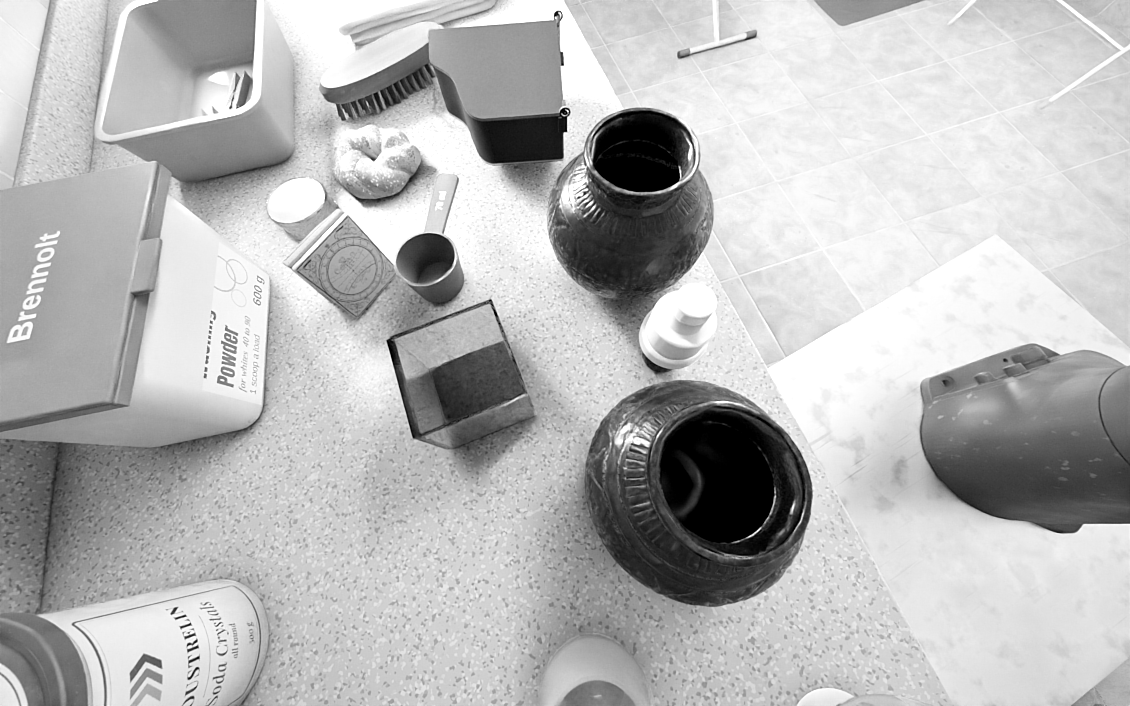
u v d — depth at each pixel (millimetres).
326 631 276
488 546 290
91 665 178
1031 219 1382
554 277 364
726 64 1718
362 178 384
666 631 267
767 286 1343
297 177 383
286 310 366
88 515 311
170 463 322
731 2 1854
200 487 314
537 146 363
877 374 455
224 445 325
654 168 329
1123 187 1408
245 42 472
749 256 1386
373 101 435
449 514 299
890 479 417
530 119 337
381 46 427
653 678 258
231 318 312
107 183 262
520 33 368
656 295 353
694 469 298
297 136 442
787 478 182
